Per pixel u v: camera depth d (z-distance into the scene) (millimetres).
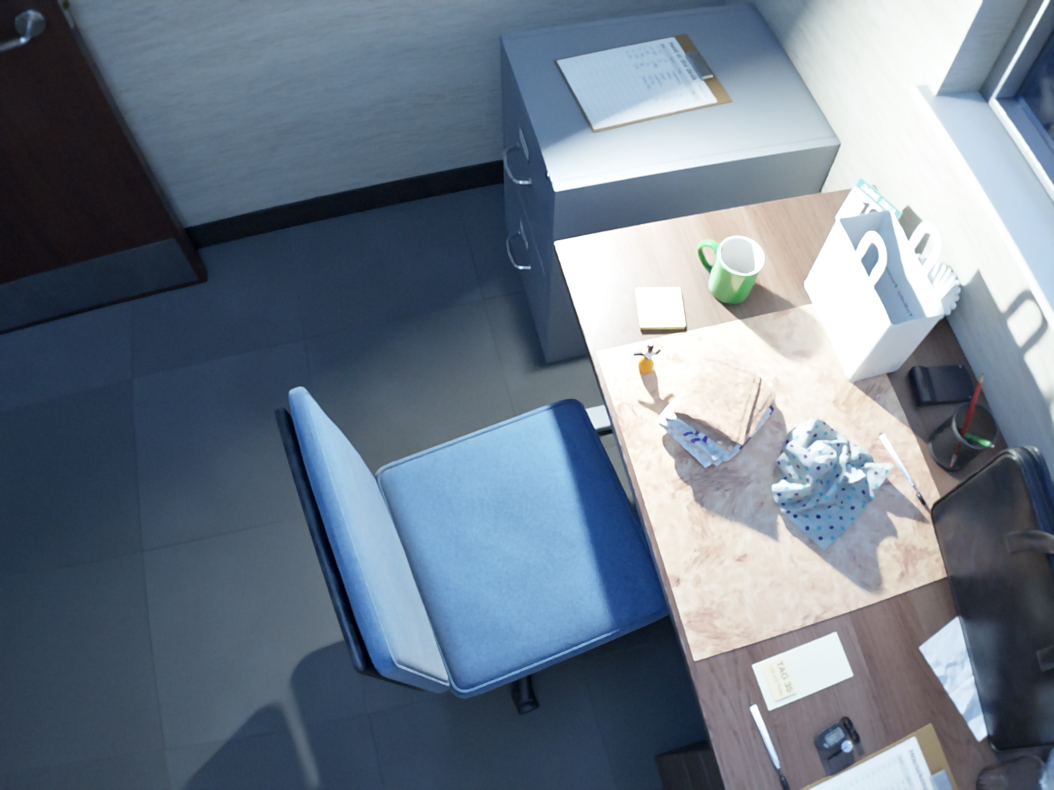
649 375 1333
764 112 1647
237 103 1912
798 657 1132
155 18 1621
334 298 2262
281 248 2337
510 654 1403
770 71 1705
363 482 1311
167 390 2130
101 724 1734
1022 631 969
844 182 1646
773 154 1597
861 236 1315
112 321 2225
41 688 1762
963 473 1260
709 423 1220
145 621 1852
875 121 1470
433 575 1457
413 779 1712
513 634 1415
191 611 1868
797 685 1114
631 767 1729
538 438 1578
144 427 2081
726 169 1607
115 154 1759
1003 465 1010
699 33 1755
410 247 2340
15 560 1905
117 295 2207
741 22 1778
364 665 998
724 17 1784
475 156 2323
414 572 1471
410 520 1508
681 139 1605
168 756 1711
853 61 1485
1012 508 991
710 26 1768
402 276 2295
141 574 1904
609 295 1402
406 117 2116
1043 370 1159
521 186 1925
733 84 1682
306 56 1847
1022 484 969
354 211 2386
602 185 1560
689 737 1758
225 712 1764
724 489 1247
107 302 2222
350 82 1958
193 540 1948
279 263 2314
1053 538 890
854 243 1331
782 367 1343
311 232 2363
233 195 2194
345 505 1086
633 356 1349
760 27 1773
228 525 1967
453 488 1531
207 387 2135
